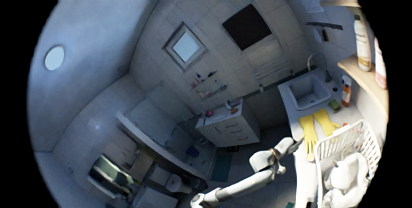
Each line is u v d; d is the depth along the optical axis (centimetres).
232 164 168.7
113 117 160.9
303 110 62.5
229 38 100.2
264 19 78.1
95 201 55.4
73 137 80.3
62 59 26.0
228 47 114.0
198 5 88.3
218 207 113.1
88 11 25.0
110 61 117.8
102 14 42.5
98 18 42.0
